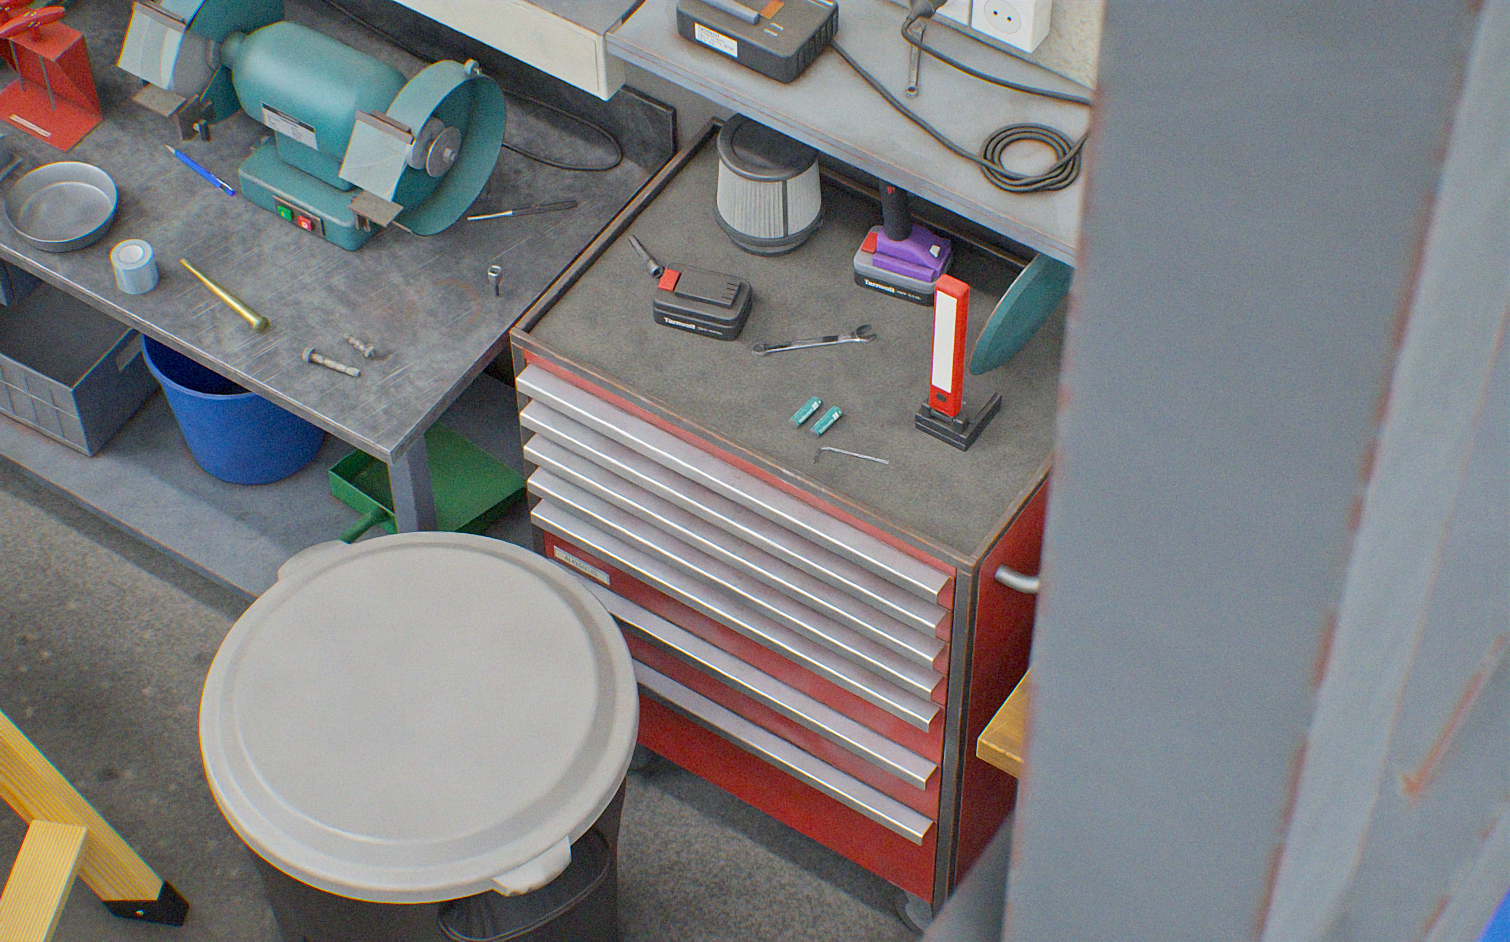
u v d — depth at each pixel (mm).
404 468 4146
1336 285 305
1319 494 328
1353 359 311
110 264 4212
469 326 4138
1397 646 384
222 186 4289
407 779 3832
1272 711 360
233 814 3839
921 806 4166
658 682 4320
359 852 3784
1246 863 386
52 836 4335
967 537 3746
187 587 4926
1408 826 457
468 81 4148
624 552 4117
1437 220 293
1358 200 295
